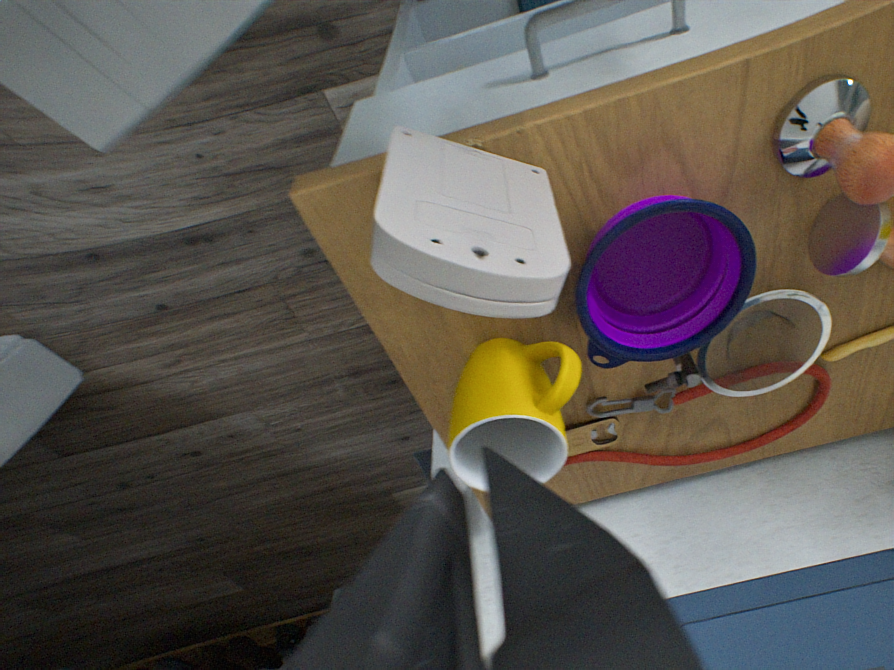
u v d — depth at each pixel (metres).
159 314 1.282
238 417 1.520
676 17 0.421
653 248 0.415
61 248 1.165
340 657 0.077
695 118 0.358
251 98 1.013
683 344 0.430
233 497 1.742
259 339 1.358
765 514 0.602
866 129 0.379
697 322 0.433
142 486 1.655
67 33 0.285
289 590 2.154
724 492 0.631
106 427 1.487
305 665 0.079
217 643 2.182
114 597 2.016
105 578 1.933
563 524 0.080
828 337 0.471
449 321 0.439
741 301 0.404
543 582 0.071
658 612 0.051
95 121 0.306
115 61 0.290
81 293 1.230
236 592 2.113
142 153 1.059
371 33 0.968
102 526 1.751
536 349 0.417
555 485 0.609
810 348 0.514
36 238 1.150
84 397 1.415
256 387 1.457
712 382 0.490
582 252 0.412
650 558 0.597
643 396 0.524
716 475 0.648
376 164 0.360
